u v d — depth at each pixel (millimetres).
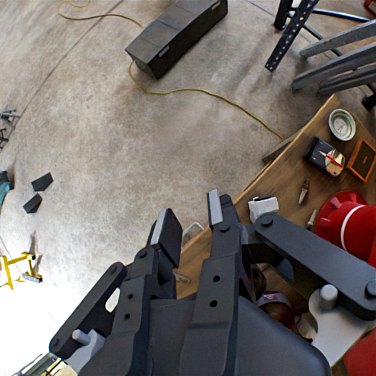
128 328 55
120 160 1535
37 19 1856
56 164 1663
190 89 1432
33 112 1750
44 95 1725
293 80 1229
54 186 1665
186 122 1442
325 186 484
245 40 1358
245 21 1355
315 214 476
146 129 1498
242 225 90
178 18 1194
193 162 1430
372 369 125
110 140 1555
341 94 1213
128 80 1536
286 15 1132
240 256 71
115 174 1542
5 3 2188
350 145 467
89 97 1606
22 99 1802
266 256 78
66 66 1679
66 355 60
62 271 1652
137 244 1503
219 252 75
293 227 67
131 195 1515
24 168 1757
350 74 883
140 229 1499
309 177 494
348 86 911
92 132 1590
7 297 1875
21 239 1769
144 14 1528
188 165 1436
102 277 94
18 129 1796
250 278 78
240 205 530
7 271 1415
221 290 54
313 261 51
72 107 1641
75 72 1651
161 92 1481
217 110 1401
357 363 149
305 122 1279
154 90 1492
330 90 1082
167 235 114
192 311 58
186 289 554
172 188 1456
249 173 1357
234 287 53
